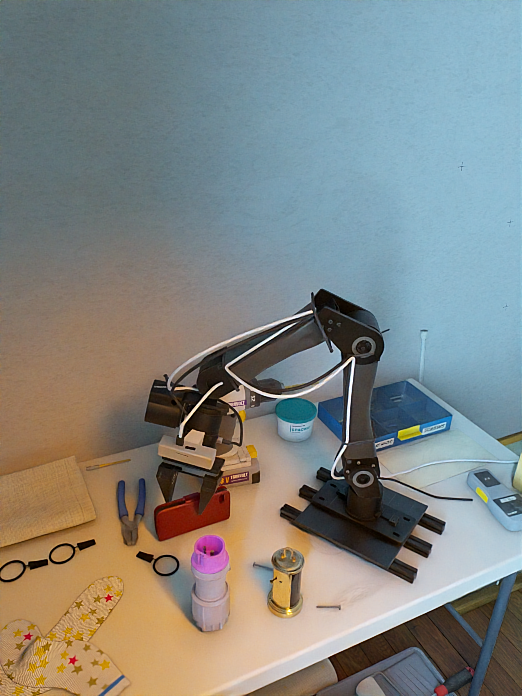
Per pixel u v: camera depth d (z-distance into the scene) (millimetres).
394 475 1236
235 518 1151
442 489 1240
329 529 1095
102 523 1131
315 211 1323
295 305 1411
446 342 1704
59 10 951
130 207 1138
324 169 1287
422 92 1312
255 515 1160
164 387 1016
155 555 1065
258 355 949
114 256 1166
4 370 1168
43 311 1151
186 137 1127
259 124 1179
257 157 1207
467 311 1686
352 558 1070
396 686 1584
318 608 974
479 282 1656
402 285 1534
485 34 1318
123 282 1197
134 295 1220
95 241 1137
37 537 1096
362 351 935
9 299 1113
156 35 1029
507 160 1507
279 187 1258
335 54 1186
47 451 1287
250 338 846
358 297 1486
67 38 973
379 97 1270
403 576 1026
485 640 1424
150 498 1195
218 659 891
